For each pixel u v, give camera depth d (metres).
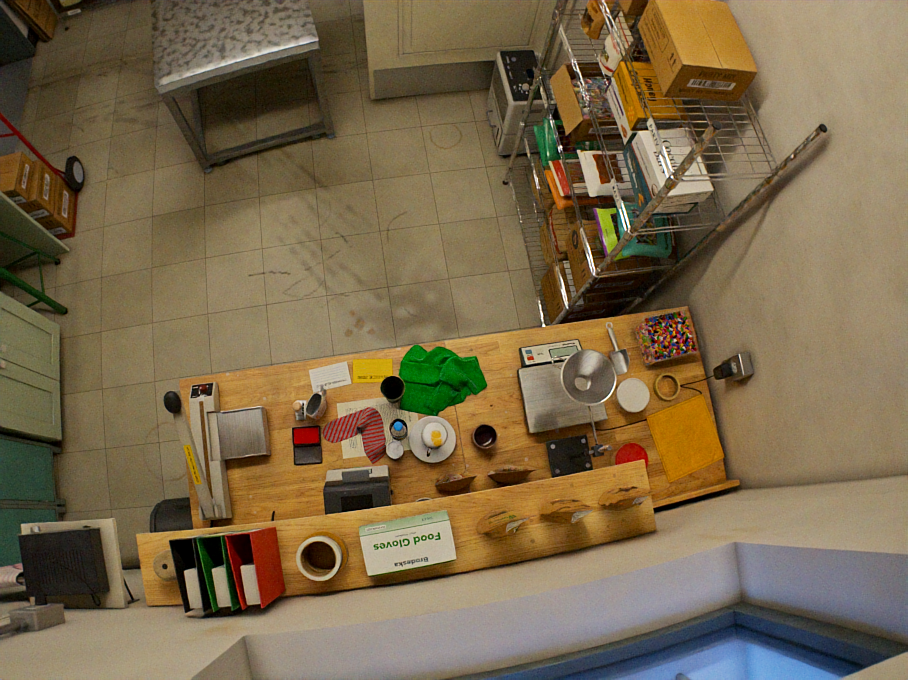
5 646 0.804
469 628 0.932
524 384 1.854
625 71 1.625
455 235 3.001
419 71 2.989
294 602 1.219
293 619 1.021
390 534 1.279
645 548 1.169
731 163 1.626
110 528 1.298
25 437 2.339
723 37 1.298
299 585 1.301
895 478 1.054
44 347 2.511
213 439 1.779
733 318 1.772
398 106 3.182
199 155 2.855
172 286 2.865
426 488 1.834
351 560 1.322
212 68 2.293
